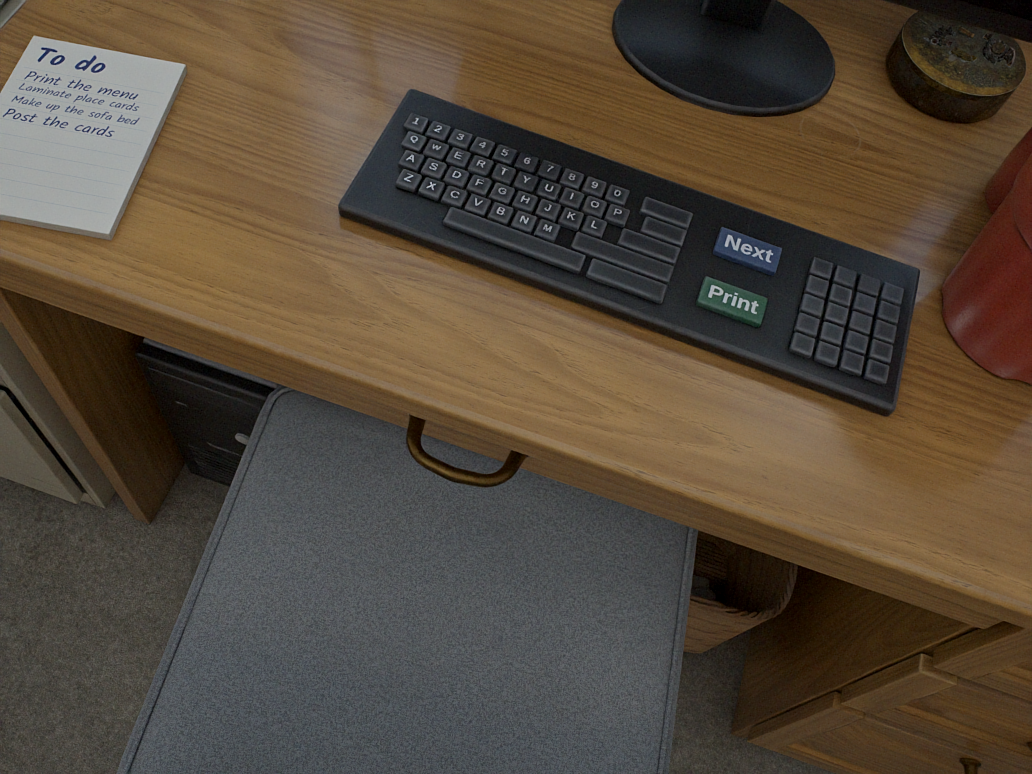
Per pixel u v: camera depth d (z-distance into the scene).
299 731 0.802
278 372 0.747
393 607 0.866
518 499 0.930
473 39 0.826
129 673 1.246
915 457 0.671
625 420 0.659
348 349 0.661
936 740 0.984
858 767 1.180
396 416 0.746
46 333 0.914
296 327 0.665
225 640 0.832
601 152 0.779
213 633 0.836
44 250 0.672
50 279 0.671
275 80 0.776
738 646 1.357
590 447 0.646
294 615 0.843
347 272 0.693
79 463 1.223
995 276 0.660
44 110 0.723
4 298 0.830
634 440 0.652
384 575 0.875
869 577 0.719
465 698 0.832
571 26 0.849
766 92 0.820
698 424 0.664
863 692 0.925
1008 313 0.661
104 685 1.235
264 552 0.870
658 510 0.738
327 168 0.738
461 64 0.810
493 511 0.922
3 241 0.672
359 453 0.928
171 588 1.306
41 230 0.680
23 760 1.182
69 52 0.755
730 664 1.343
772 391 0.684
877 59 0.874
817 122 0.825
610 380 0.673
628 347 0.689
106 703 1.225
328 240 0.704
